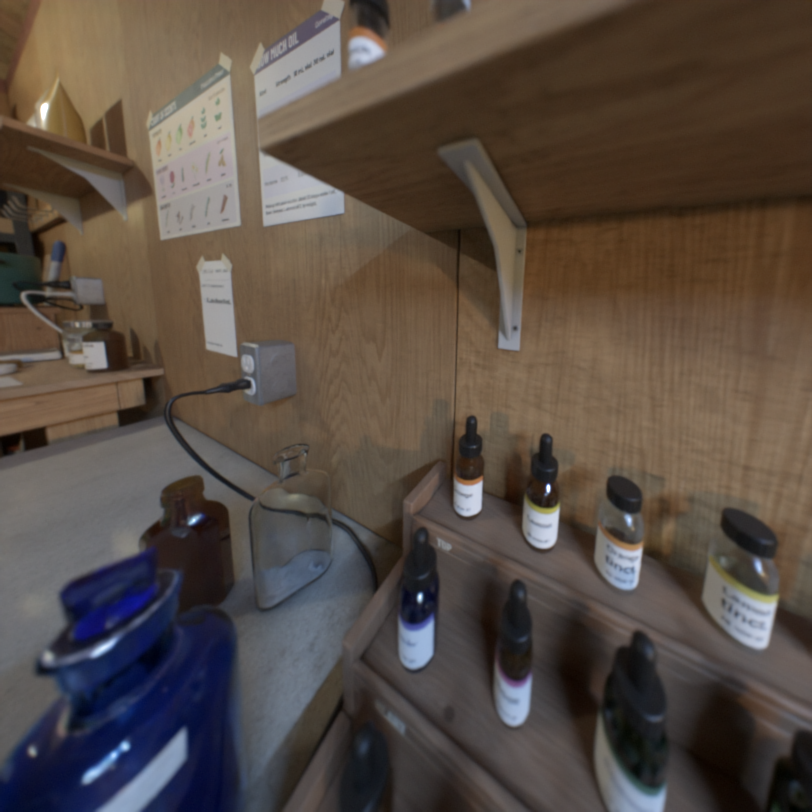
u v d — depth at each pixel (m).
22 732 0.177
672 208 0.176
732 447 0.175
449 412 0.274
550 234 0.213
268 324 0.413
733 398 0.172
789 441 0.162
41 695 0.194
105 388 0.579
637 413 0.197
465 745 0.136
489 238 0.236
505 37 0.072
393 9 0.258
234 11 0.374
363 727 0.119
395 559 0.308
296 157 0.133
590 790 0.125
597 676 0.155
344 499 0.369
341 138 0.115
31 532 0.321
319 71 0.309
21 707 0.188
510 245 0.207
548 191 0.159
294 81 0.331
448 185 0.157
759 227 0.159
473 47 0.076
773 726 0.121
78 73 0.720
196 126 0.453
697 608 0.159
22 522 0.334
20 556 0.292
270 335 0.414
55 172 0.650
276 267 0.389
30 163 0.608
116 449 0.494
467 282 0.250
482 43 0.075
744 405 0.170
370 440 0.333
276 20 0.336
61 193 0.795
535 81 0.082
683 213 0.174
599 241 0.198
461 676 0.161
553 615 0.164
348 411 0.347
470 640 0.178
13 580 0.268
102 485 0.403
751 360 0.166
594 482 0.216
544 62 0.075
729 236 0.165
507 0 0.071
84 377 0.551
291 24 0.324
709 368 0.176
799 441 0.160
